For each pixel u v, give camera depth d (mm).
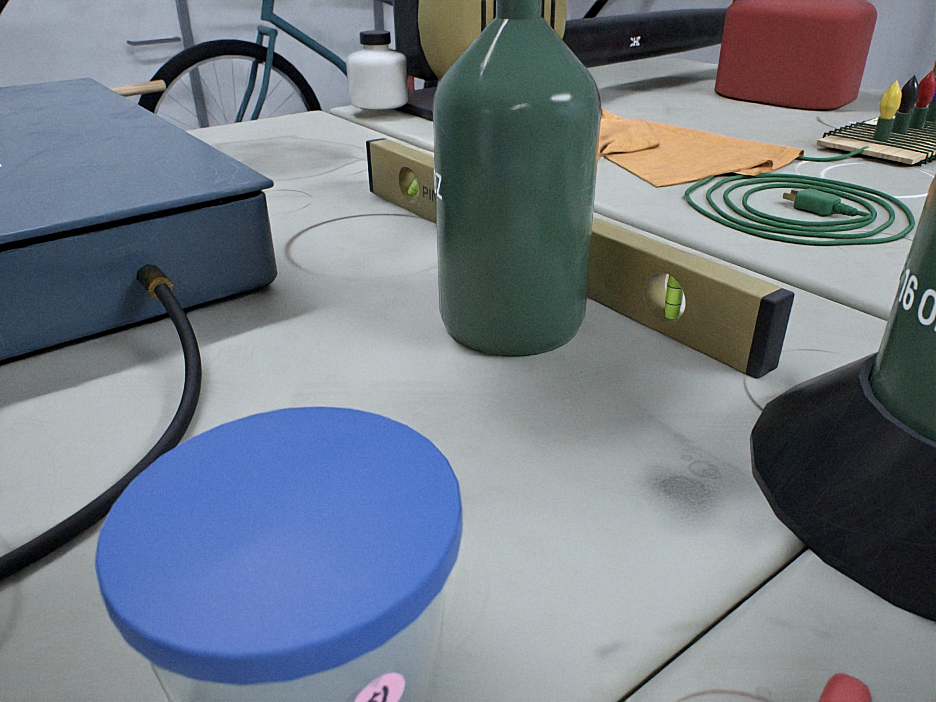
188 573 206
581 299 466
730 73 1106
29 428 401
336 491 236
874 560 301
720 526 334
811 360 459
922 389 306
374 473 243
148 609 195
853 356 463
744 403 419
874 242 621
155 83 1960
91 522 332
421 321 506
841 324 500
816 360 459
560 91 389
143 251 469
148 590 201
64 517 341
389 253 609
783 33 1032
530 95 385
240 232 504
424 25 943
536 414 410
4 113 676
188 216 478
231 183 494
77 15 2419
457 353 468
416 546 215
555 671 270
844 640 281
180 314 448
